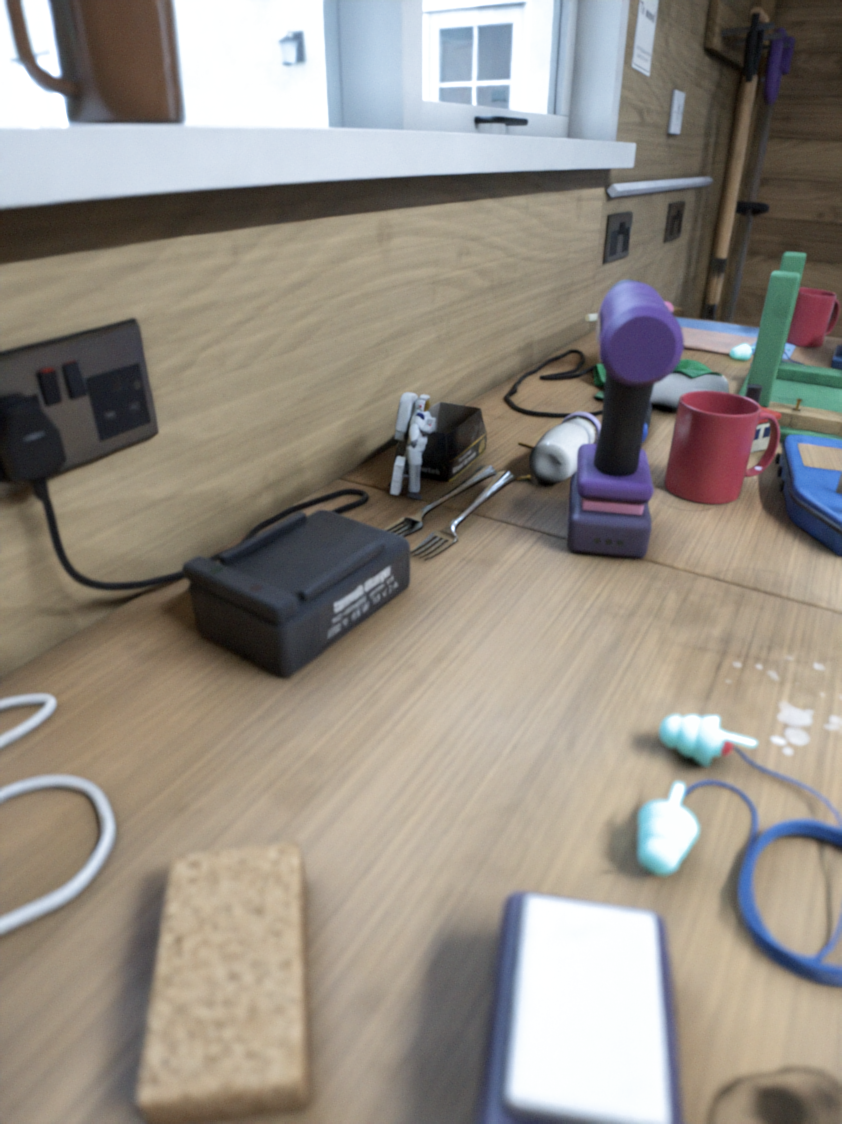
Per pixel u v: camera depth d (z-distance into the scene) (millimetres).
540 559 627
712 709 460
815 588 585
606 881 351
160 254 510
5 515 462
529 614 554
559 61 1134
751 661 502
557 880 352
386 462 817
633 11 1161
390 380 824
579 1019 246
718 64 1744
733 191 1745
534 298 1120
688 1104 263
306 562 526
